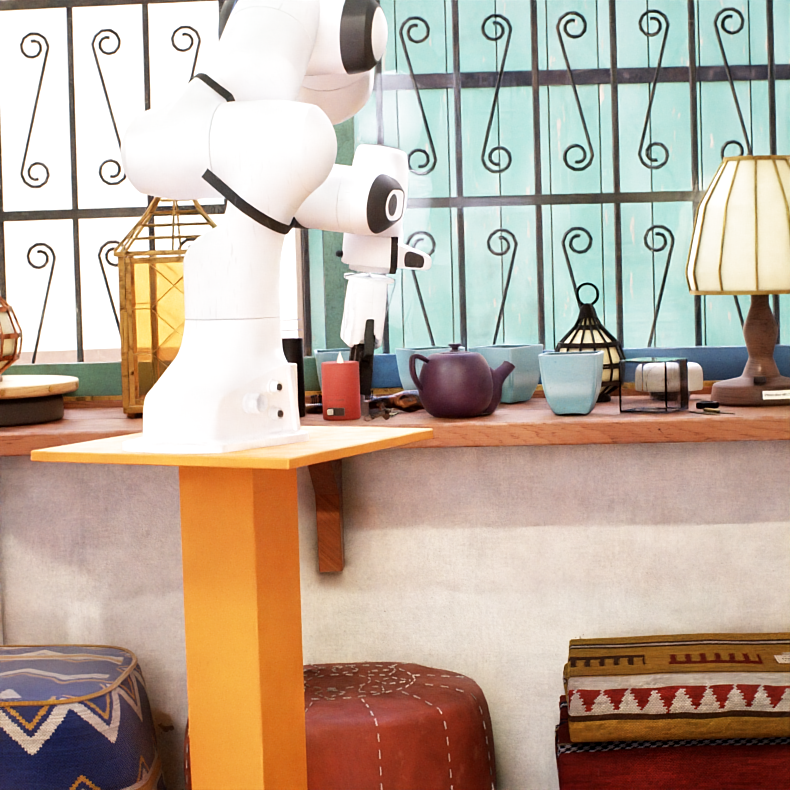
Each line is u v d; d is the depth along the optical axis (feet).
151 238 10.218
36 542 10.359
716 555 10.152
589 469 10.158
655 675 9.000
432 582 10.247
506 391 10.472
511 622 10.239
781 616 10.154
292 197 7.528
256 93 7.816
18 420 9.984
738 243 9.820
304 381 10.970
